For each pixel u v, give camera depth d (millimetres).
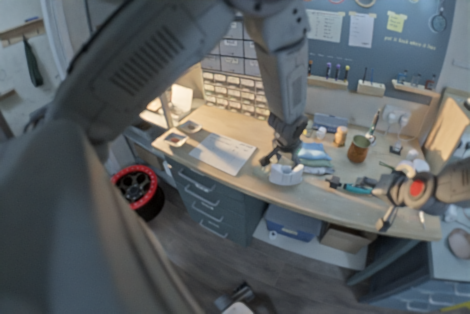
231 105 1124
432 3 545
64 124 119
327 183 663
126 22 141
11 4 1455
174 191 1612
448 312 395
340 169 715
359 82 839
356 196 589
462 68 569
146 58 166
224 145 889
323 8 805
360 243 805
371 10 703
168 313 52
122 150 1694
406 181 274
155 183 1409
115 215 91
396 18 660
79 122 156
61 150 91
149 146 1453
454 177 171
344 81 874
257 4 176
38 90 2131
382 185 331
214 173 743
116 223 83
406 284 417
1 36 1427
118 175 1447
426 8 569
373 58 784
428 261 382
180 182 1013
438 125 659
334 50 863
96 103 164
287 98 324
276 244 1029
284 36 237
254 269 1005
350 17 763
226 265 1035
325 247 964
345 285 808
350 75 872
